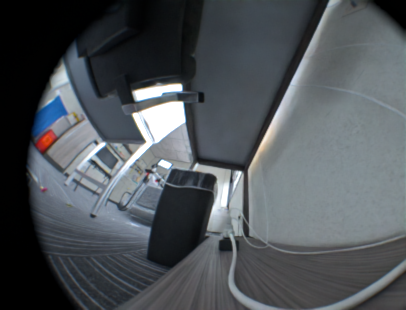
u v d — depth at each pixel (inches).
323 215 5.82
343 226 3.83
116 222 8.94
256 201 22.74
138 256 4.39
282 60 7.74
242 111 16.74
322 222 5.70
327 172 6.30
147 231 16.03
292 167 11.60
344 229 3.67
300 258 3.25
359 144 3.45
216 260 3.69
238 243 6.39
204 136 21.90
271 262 3.47
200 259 3.43
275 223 12.69
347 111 3.94
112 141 13.94
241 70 9.88
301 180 9.56
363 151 3.19
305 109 9.27
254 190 25.97
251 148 25.65
